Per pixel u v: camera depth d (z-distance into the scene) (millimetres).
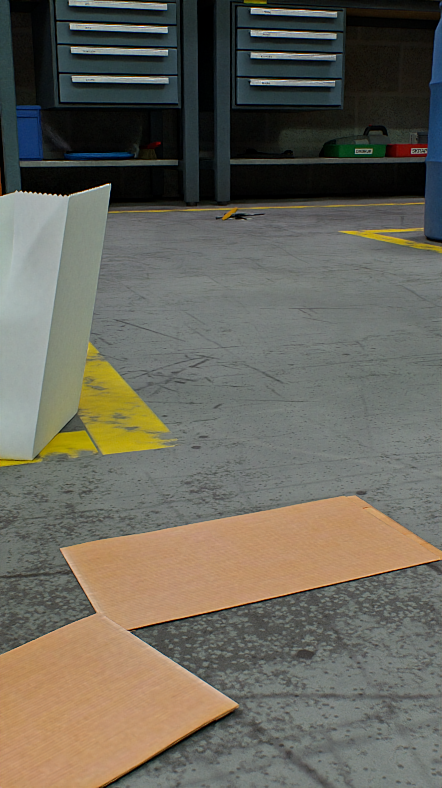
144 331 1300
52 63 3445
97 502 686
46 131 4124
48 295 729
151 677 455
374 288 1670
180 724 418
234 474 742
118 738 410
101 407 929
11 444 768
